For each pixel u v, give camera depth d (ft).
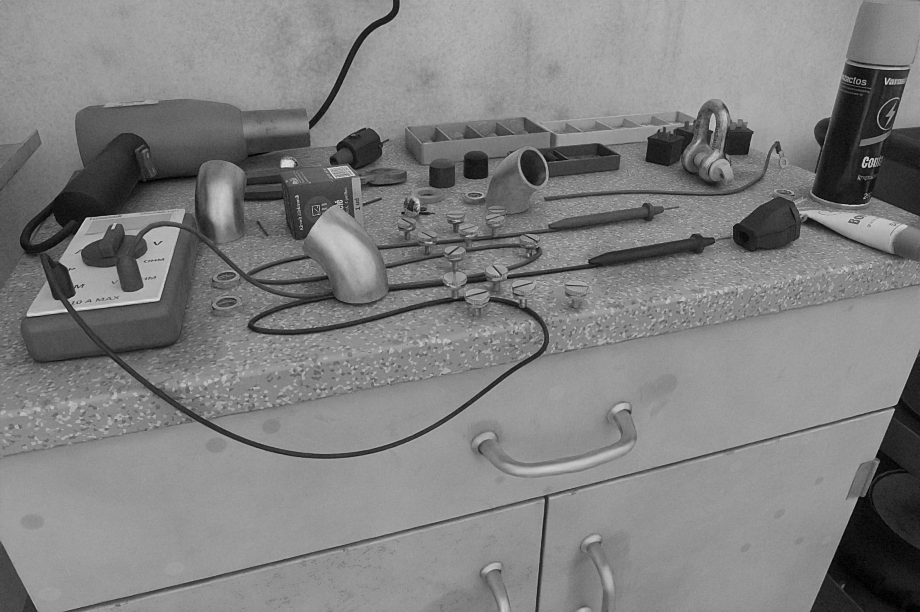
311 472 1.441
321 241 1.371
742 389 1.761
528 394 1.528
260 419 1.334
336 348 1.285
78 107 2.201
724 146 2.040
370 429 1.434
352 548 1.594
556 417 1.592
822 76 3.075
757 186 2.103
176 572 1.459
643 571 2.035
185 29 2.190
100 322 1.219
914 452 2.833
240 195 1.741
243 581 1.534
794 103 3.099
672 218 1.865
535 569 1.858
